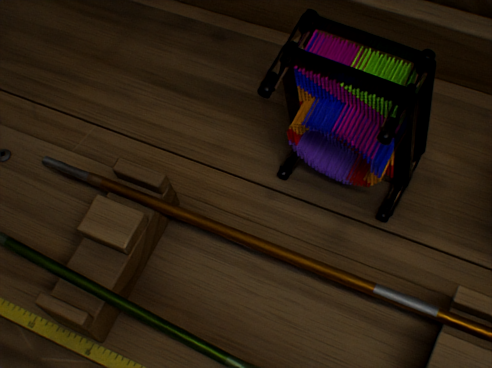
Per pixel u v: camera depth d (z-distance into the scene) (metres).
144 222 0.546
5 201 0.617
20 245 0.541
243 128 0.628
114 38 0.689
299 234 0.580
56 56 0.690
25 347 0.573
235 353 0.536
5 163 0.633
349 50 0.513
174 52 0.672
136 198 0.554
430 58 0.485
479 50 0.566
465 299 0.481
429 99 0.523
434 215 0.572
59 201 0.609
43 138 0.653
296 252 0.519
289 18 0.640
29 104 0.670
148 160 0.628
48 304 0.521
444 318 0.484
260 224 0.576
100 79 0.671
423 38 0.584
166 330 0.513
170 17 0.689
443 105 0.611
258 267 0.561
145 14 0.696
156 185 0.549
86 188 0.611
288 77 0.528
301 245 0.563
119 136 0.642
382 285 0.501
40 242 0.596
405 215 0.575
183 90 0.653
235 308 0.550
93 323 0.527
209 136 0.630
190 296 0.559
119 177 0.568
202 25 0.681
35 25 0.710
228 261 0.566
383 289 0.497
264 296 0.551
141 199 0.553
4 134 0.646
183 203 0.593
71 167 0.574
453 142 0.595
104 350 0.550
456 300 0.482
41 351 0.570
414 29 0.579
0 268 0.591
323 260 0.556
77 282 0.529
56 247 0.592
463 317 0.484
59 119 0.659
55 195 0.612
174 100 0.650
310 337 0.533
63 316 0.516
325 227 0.580
